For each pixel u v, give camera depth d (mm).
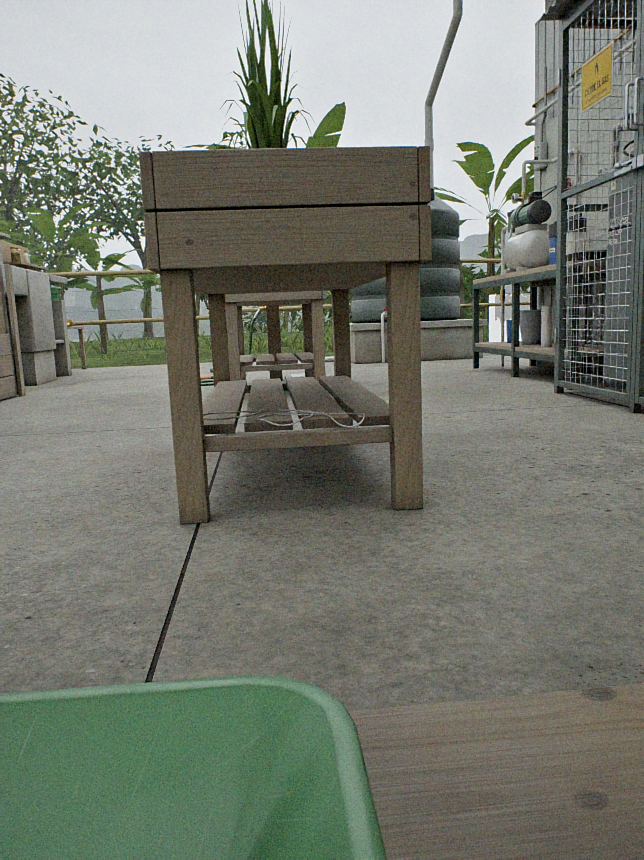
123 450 2259
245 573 1107
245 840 204
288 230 1292
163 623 932
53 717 218
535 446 2052
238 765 215
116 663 825
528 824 250
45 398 4107
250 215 1281
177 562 1171
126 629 917
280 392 2008
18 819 205
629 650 805
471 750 295
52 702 220
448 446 2106
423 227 1315
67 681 786
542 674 761
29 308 5008
